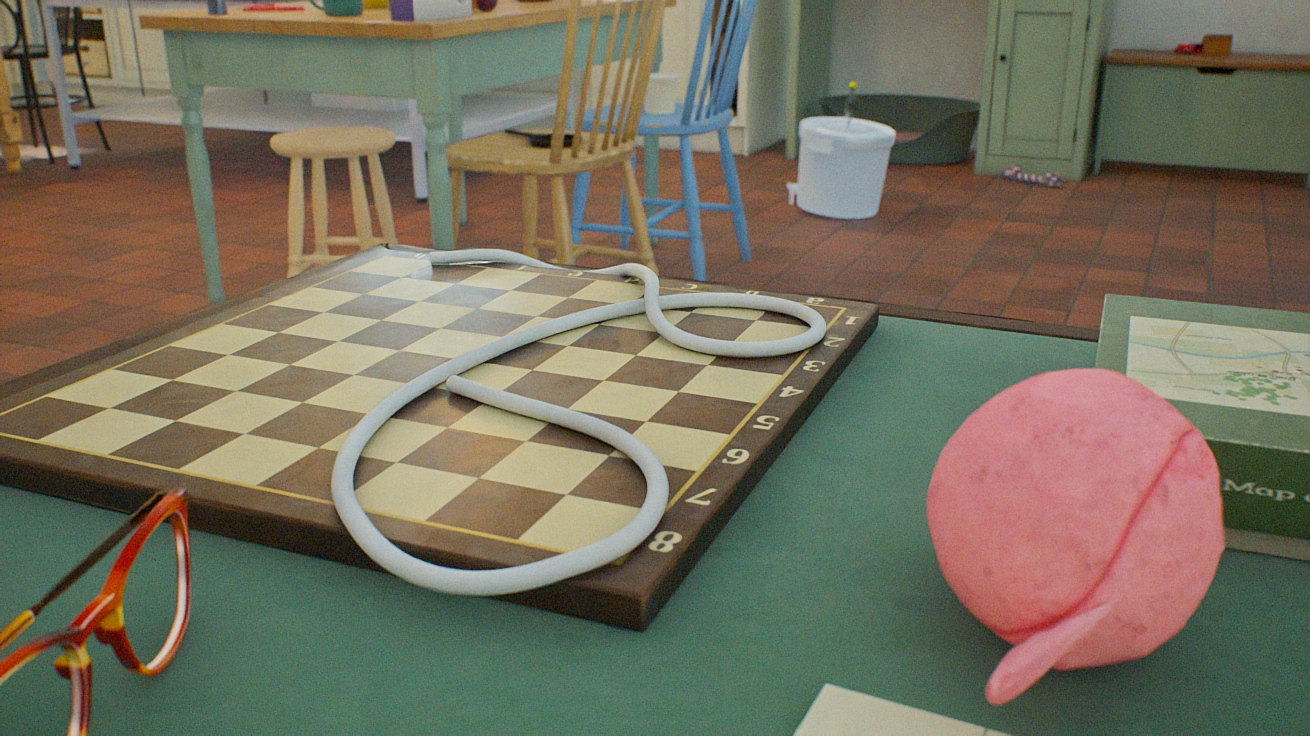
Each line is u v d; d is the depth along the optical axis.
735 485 0.441
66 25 5.088
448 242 2.645
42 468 0.459
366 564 0.407
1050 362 0.602
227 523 0.428
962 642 0.366
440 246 2.642
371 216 4.101
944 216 4.060
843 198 3.990
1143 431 0.323
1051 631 0.317
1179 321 0.526
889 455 0.496
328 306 0.650
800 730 0.320
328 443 0.476
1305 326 0.518
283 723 0.330
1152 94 4.576
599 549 0.378
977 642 0.366
